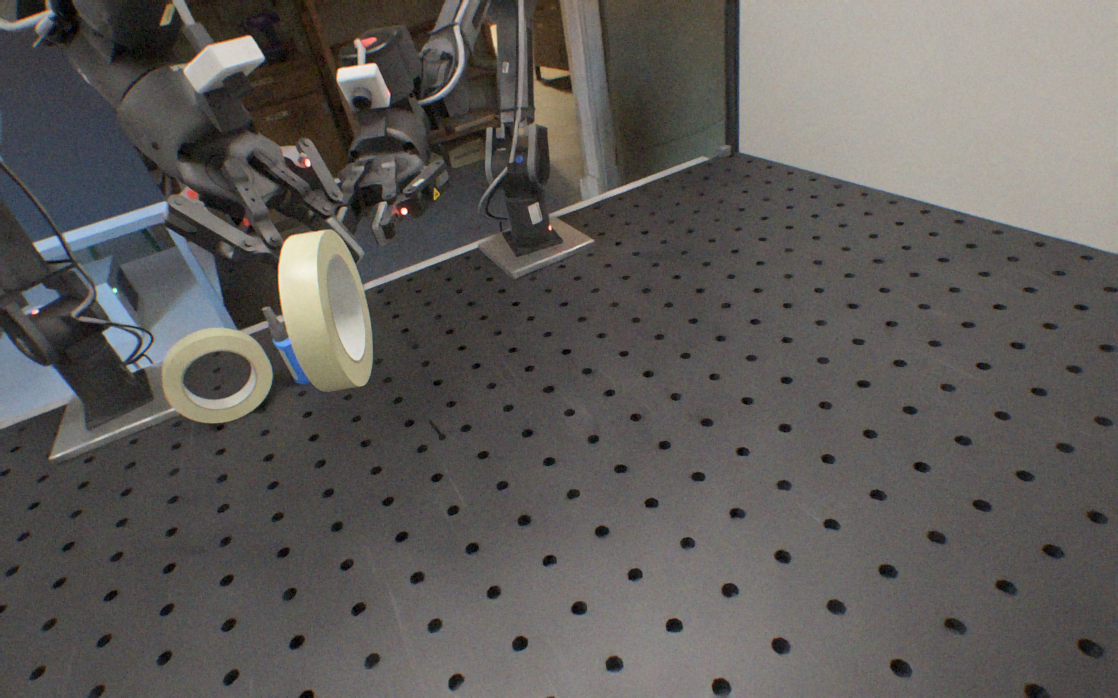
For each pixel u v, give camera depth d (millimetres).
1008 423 525
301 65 3365
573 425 624
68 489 691
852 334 662
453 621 467
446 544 529
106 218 1918
